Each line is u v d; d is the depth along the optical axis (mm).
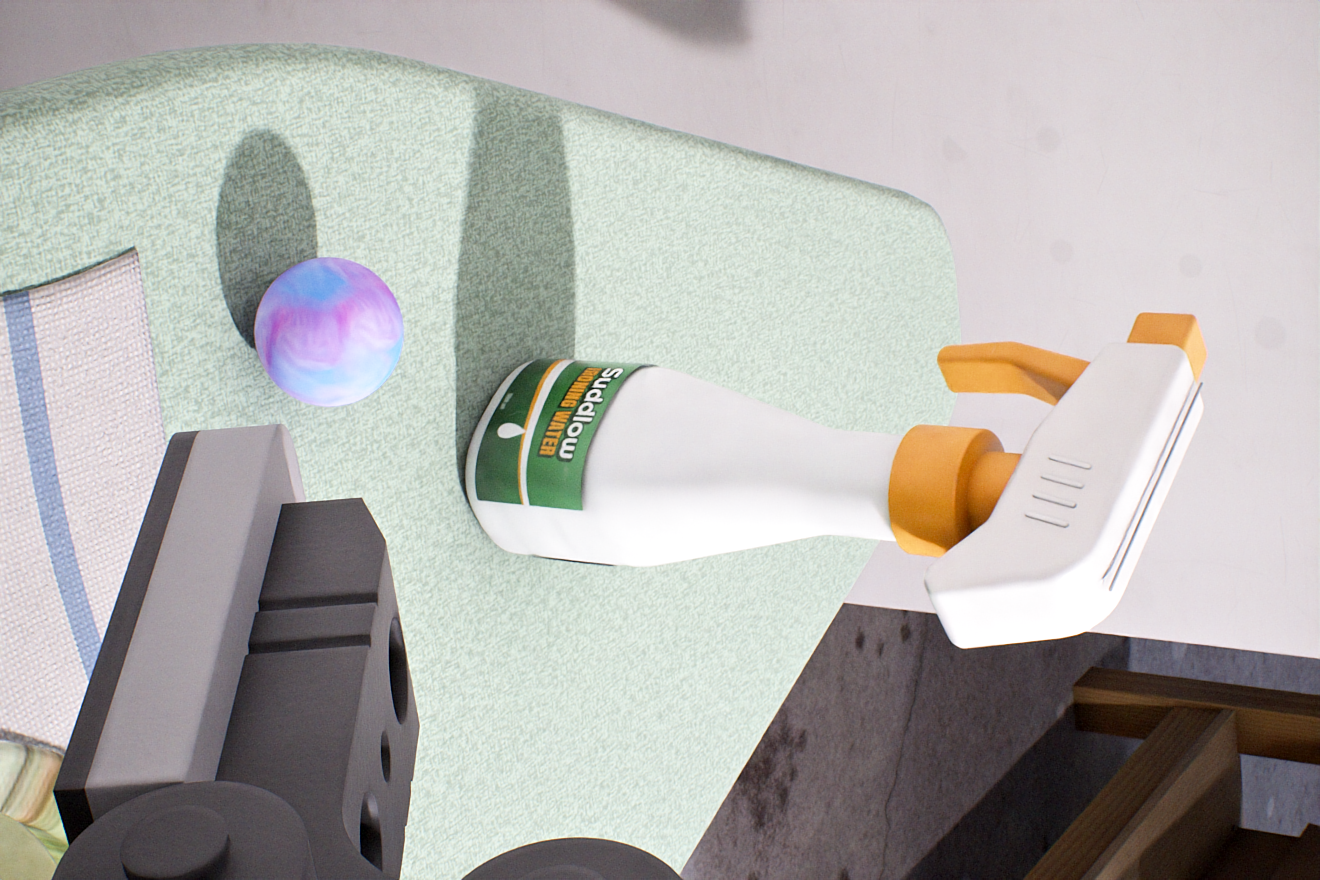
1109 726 3256
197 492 138
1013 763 3116
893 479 577
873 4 957
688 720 748
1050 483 559
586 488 616
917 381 870
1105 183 926
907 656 2832
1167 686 3225
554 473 621
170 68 545
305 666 129
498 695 661
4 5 1239
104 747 118
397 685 142
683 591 741
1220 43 882
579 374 639
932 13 944
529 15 1054
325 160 586
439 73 626
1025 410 978
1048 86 926
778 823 2590
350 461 602
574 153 676
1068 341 957
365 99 598
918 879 2895
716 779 765
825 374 810
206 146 551
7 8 1238
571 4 1039
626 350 705
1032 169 941
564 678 688
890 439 589
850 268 820
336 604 134
